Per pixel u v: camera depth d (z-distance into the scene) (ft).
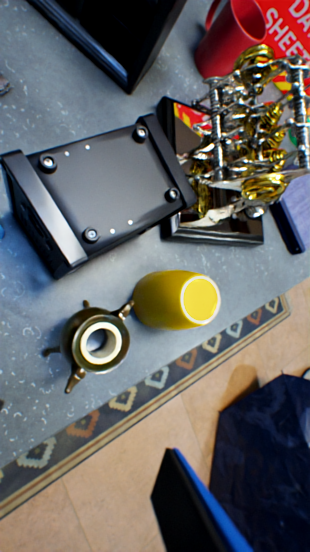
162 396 3.971
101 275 1.122
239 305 1.505
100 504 3.404
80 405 1.030
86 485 3.343
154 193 0.797
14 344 0.940
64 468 3.222
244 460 3.904
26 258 0.986
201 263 1.397
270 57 0.956
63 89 1.118
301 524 3.253
